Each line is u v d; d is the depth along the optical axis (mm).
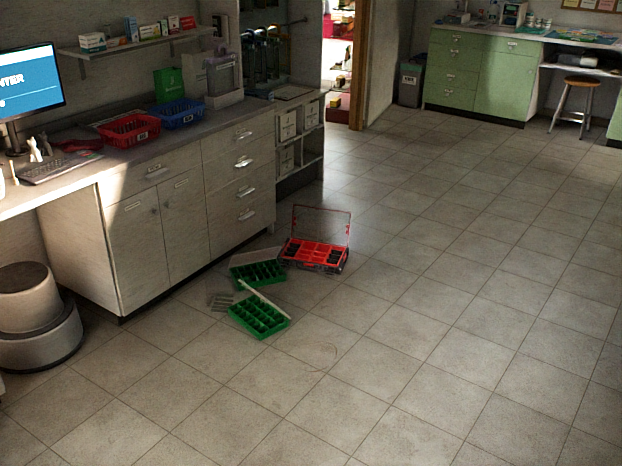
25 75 2455
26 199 2222
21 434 2355
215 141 3000
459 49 5465
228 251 3512
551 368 2711
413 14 6192
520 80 5268
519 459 2270
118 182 2560
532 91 5268
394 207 4105
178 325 2960
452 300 3162
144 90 3227
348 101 5767
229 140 3089
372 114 5583
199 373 2664
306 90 4082
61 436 2348
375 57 5253
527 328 2962
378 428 2397
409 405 2507
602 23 5226
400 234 3777
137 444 2317
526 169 4699
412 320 3010
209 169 3031
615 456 2286
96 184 2481
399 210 4066
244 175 3297
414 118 5762
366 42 5032
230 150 3122
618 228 3869
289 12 3999
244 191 3331
